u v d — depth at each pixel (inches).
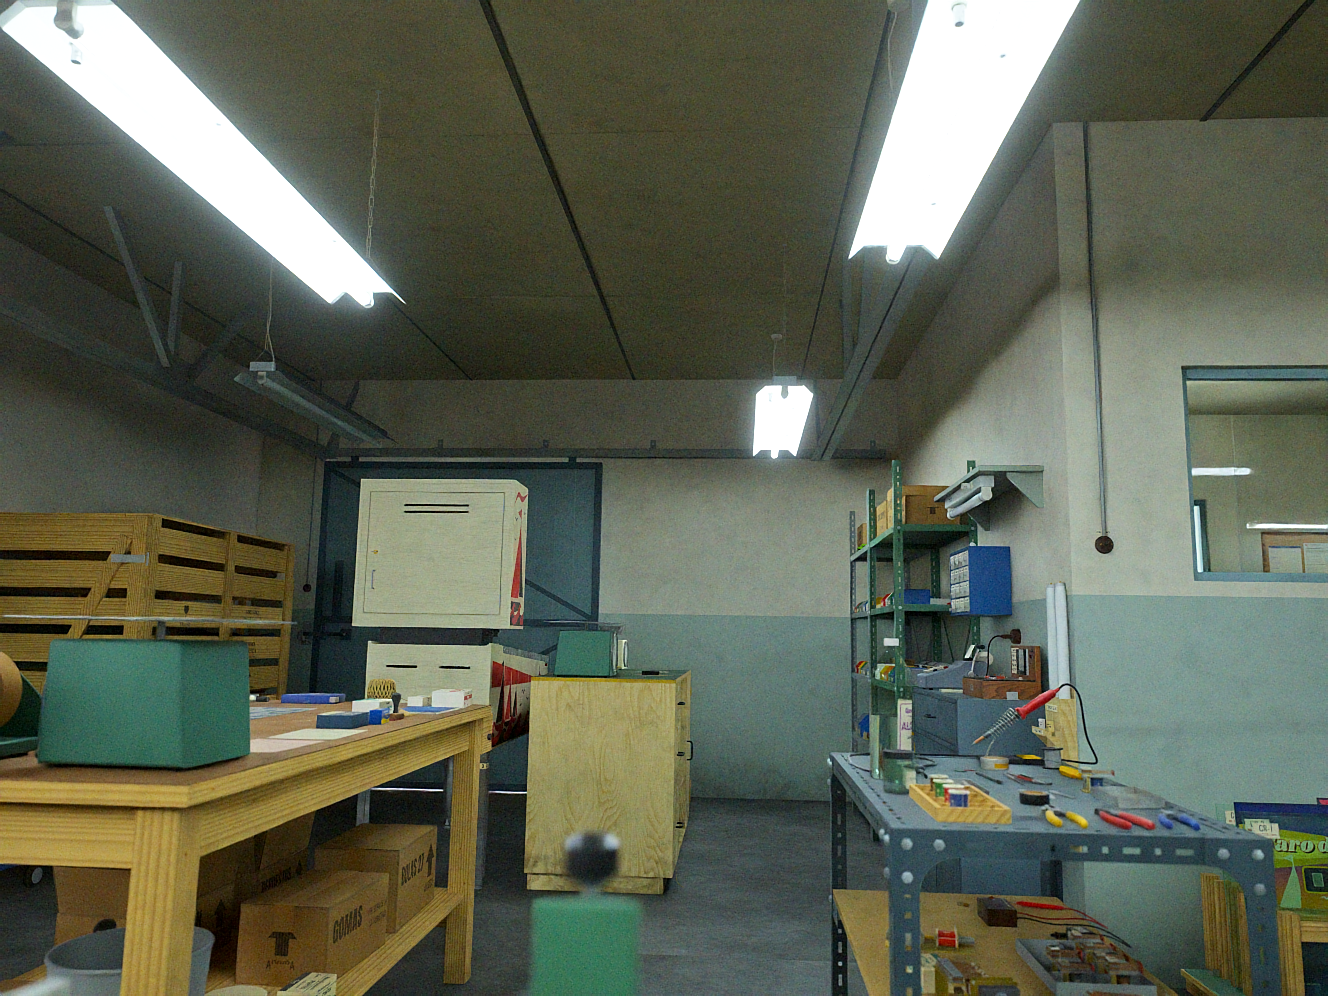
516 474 276.05
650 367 267.05
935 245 109.58
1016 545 155.61
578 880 18.64
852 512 255.82
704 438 276.36
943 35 73.19
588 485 274.09
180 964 57.83
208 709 64.73
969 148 89.82
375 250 189.09
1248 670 126.27
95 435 211.25
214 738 65.07
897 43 120.87
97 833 58.64
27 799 57.41
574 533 272.42
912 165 93.20
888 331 149.19
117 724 62.24
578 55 124.49
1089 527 130.34
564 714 166.86
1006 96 80.17
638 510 274.76
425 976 121.08
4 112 140.61
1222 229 134.81
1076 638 128.39
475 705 124.68
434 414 283.13
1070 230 136.34
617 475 276.64
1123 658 127.60
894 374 269.88
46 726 62.73
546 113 138.42
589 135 144.39
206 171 96.65
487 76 129.46
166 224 178.35
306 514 281.60
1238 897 113.26
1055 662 132.60
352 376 282.14
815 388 273.61
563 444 279.07
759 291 207.71
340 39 121.95
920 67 76.62
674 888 165.87
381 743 87.56
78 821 58.83
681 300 213.80
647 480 275.81
